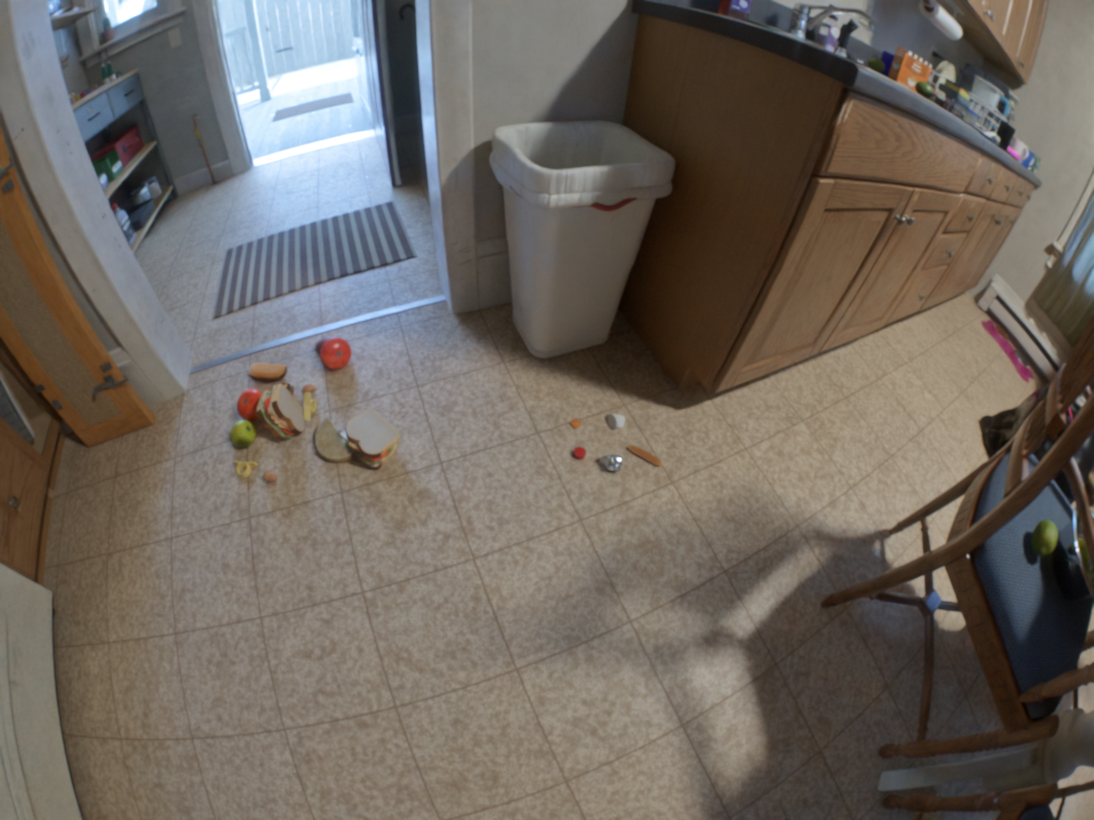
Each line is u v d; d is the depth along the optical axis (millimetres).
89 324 748
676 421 1127
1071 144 780
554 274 978
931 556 511
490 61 805
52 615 593
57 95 422
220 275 1457
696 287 998
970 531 434
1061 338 1226
